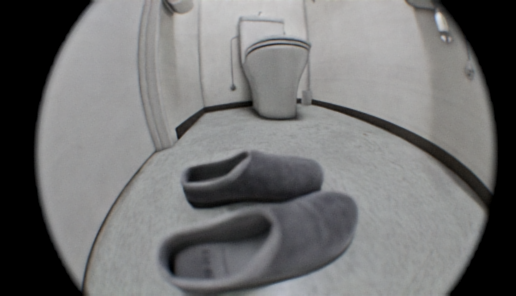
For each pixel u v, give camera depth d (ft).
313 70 3.669
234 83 3.612
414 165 0.835
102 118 0.486
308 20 2.832
